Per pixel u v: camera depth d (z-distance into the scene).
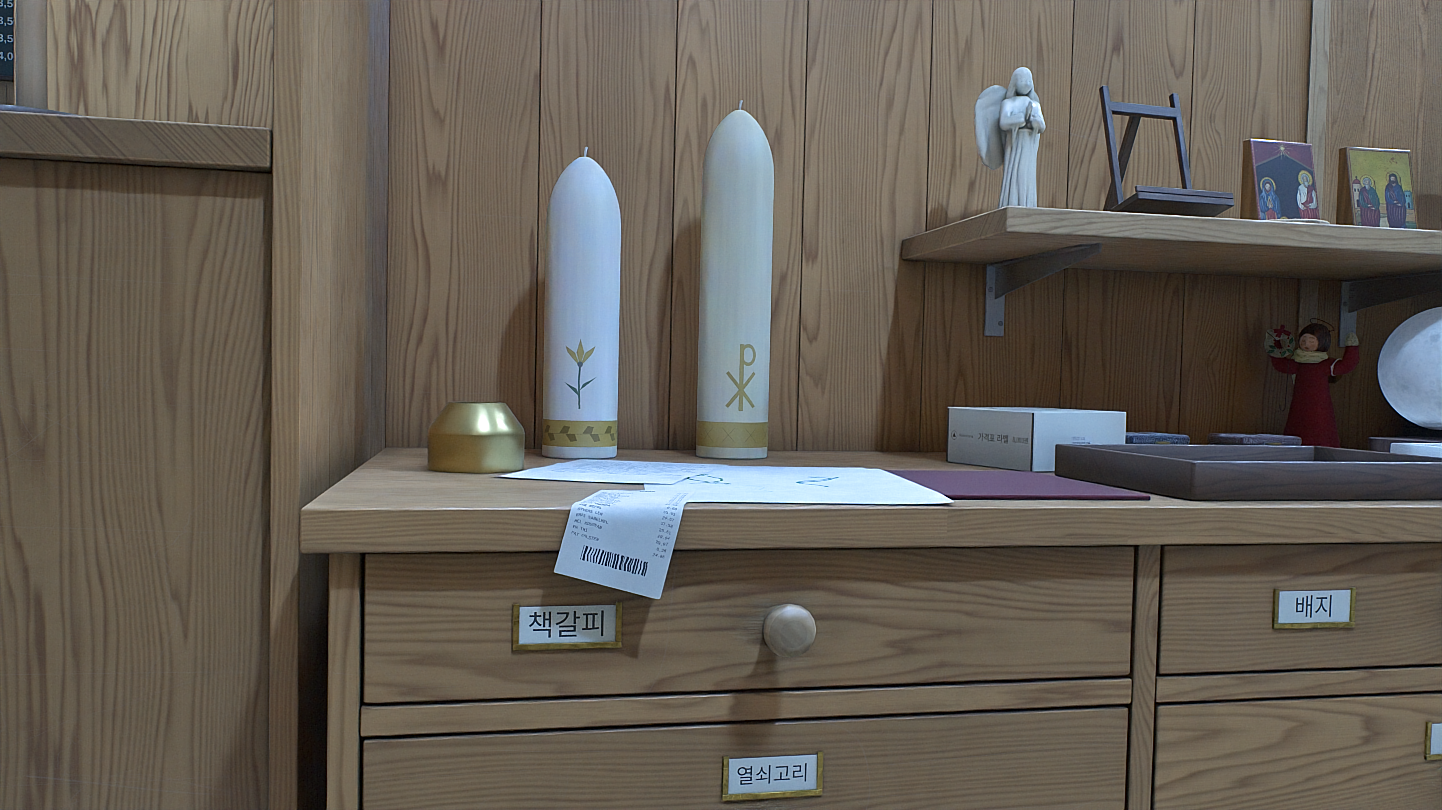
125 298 0.758
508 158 1.190
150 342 0.762
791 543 0.722
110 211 0.753
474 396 1.194
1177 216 1.057
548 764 0.712
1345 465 0.839
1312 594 0.821
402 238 1.171
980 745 0.773
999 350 1.315
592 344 1.071
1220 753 0.813
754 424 1.120
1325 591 0.824
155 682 0.773
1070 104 1.321
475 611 0.698
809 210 1.260
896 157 1.278
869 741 0.756
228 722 0.784
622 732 0.721
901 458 1.184
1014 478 0.925
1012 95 1.164
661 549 0.699
